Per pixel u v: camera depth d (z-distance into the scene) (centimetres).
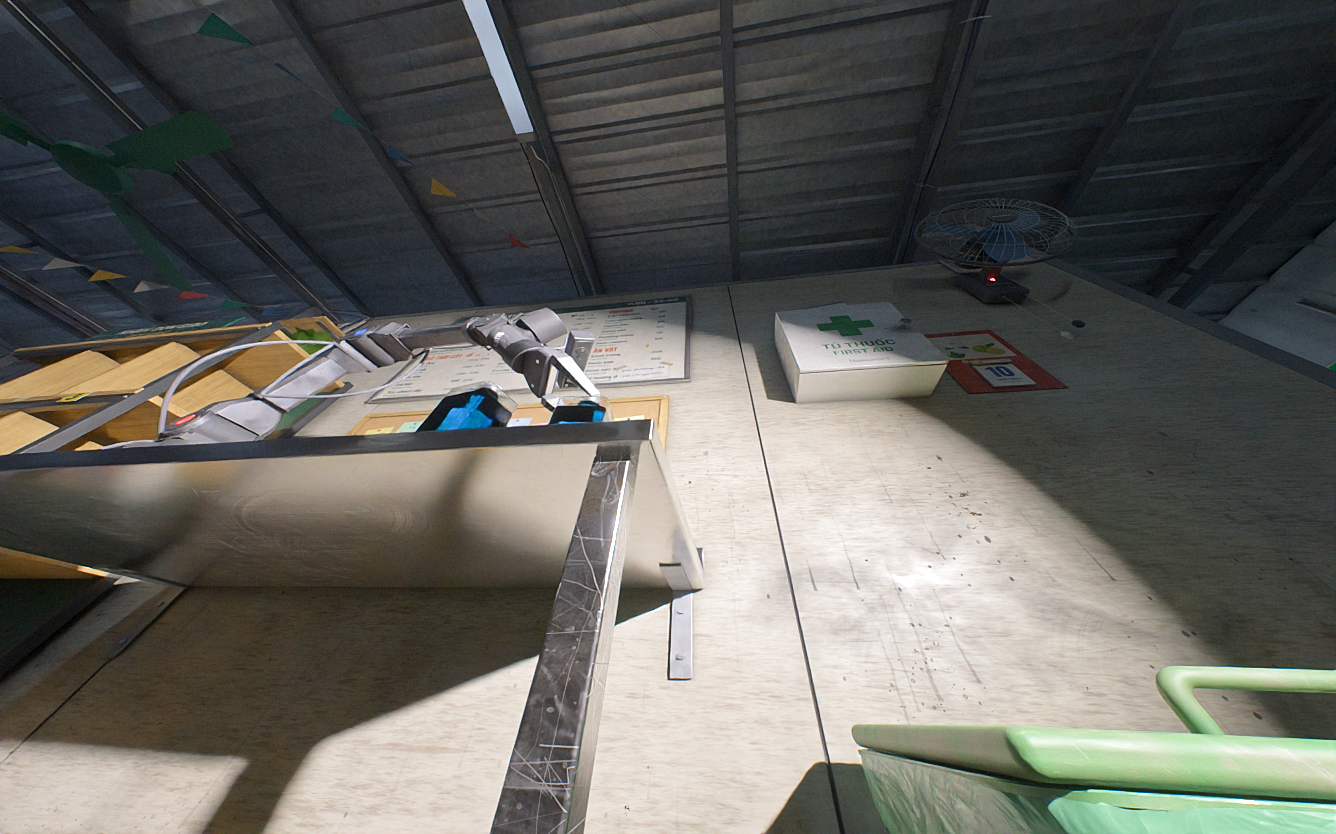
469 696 55.0
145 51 160.4
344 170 190.5
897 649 52.8
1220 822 14.8
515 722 51.8
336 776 49.7
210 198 180.4
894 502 71.1
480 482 36.4
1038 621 53.3
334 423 118.2
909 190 179.8
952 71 149.6
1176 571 56.0
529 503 39.7
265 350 115.9
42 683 64.7
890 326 98.2
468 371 131.9
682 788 44.7
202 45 157.8
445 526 45.6
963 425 84.0
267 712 56.7
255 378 126.2
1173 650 48.9
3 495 43.6
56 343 305.8
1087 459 73.1
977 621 54.2
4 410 86.1
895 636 54.1
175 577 70.8
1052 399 86.8
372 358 73.5
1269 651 47.6
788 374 102.9
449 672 57.9
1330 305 187.2
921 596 57.8
